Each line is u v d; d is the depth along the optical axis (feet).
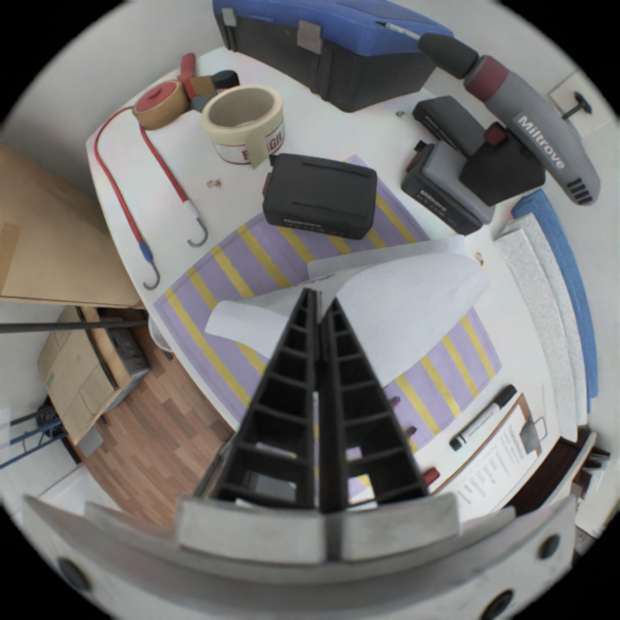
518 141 0.372
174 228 0.875
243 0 0.341
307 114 0.907
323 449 0.200
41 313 1.740
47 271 0.806
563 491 0.792
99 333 2.151
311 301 0.279
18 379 1.634
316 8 0.340
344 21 0.366
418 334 0.719
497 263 0.942
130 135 0.859
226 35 0.702
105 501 3.001
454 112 0.799
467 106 0.876
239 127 0.655
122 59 0.494
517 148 0.394
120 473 3.113
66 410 1.962
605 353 0.752
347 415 0.237
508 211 0.953
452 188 0.715
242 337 0.839
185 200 0.848
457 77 0.322
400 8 0.336
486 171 0.571
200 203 0.881
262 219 0.888
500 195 0.613
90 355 2.023
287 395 0.204
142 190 0.867
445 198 0.776
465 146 0.805
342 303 0.690
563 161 0.266
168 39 0.595
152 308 0.868
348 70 0.619
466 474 0.913
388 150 0.922
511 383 0.942
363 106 0.888
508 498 0.949
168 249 0.873
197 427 3.230
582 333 0.773
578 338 0.756
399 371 0.772
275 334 0.816
